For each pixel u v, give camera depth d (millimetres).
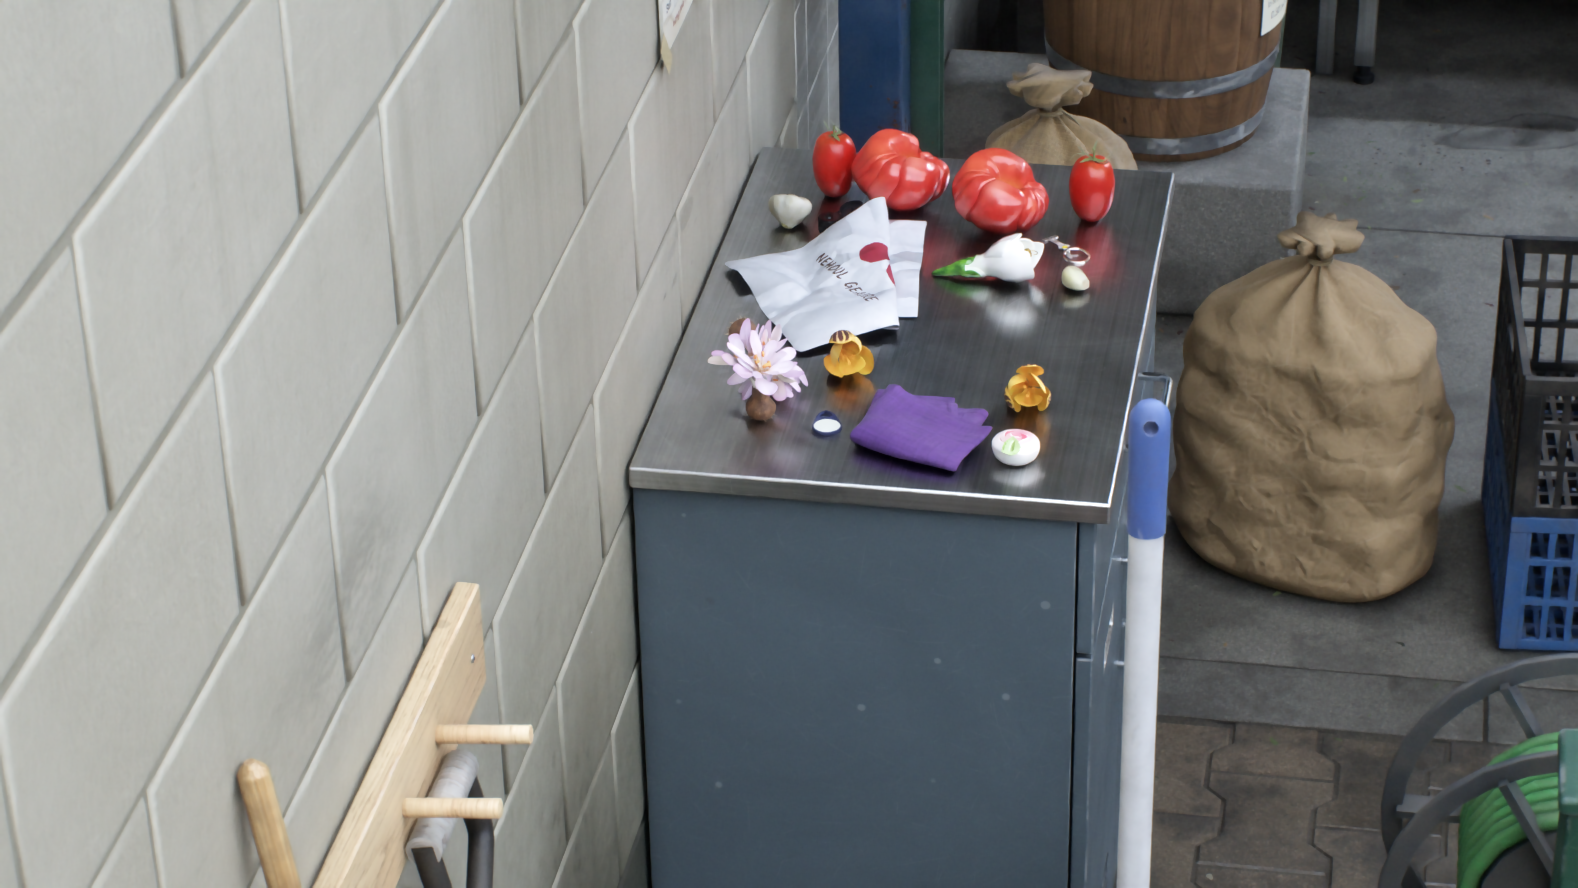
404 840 2838
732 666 3796
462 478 3034
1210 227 5613
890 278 3967
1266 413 4862
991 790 3820
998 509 3623
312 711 2652
